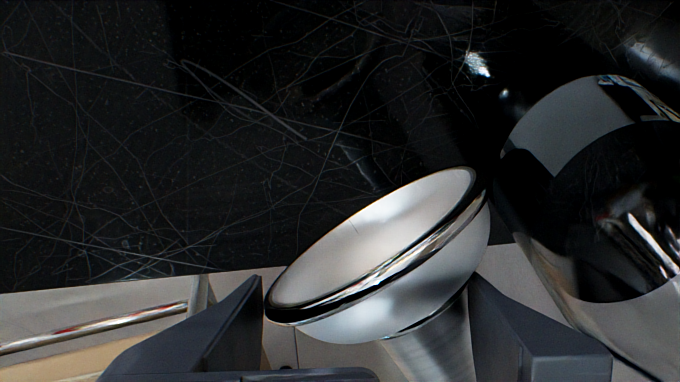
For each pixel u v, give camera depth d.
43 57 0.274
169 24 0.281
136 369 0.159
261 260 0.352
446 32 0.317
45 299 1.270
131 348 0.170
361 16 0.302
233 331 0.193
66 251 0.320
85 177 0.304
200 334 0.180
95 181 0.306
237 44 0.293
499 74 0.335
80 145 0.296
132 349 0.169
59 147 0.294
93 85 0.285
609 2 0.332
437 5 0.309
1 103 0.279
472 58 0.327
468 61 0.327
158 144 0.306
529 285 1.033
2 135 0.285
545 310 0.984
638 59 0.353
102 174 0.306
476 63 0.329
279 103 0.312
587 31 0.337
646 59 0.355
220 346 0.180
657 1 0.339
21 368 0.902
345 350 1.542
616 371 0.798
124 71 0.286
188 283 1.338
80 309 1.301
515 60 0.334
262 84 0.305
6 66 0.272
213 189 0.324
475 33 0.321
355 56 0.310
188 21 0.283
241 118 0.310
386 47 0.312
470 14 0.315
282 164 0.328
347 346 1.537
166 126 0.303
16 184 0.297
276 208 0.339
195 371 0.162
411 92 0.327
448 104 0.336
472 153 0.355
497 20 0.321
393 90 0.324
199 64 0.293
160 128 0.302
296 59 0.303
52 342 0.934
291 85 0.309
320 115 0.320
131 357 0.165
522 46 0.331
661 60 0.358
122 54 0.282
